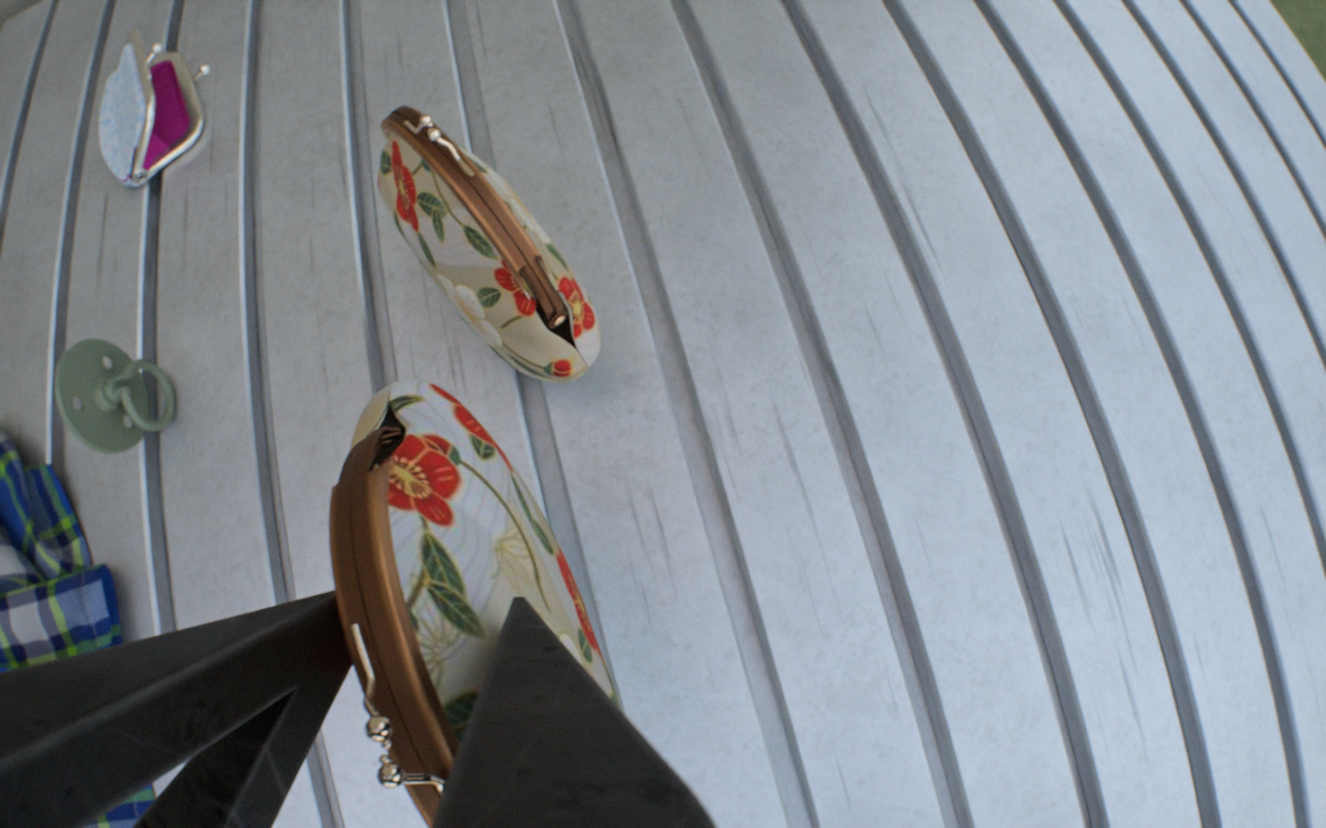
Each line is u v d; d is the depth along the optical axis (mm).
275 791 76
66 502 239
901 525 247
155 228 289
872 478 252
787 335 266
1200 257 283
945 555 244
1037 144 296
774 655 234
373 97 297
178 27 329
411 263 273
